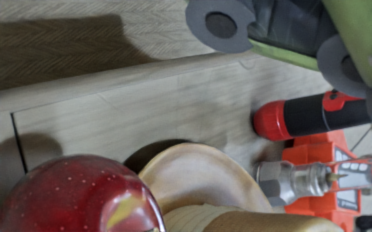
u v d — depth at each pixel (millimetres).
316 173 477
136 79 375
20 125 278
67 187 215
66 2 1480
